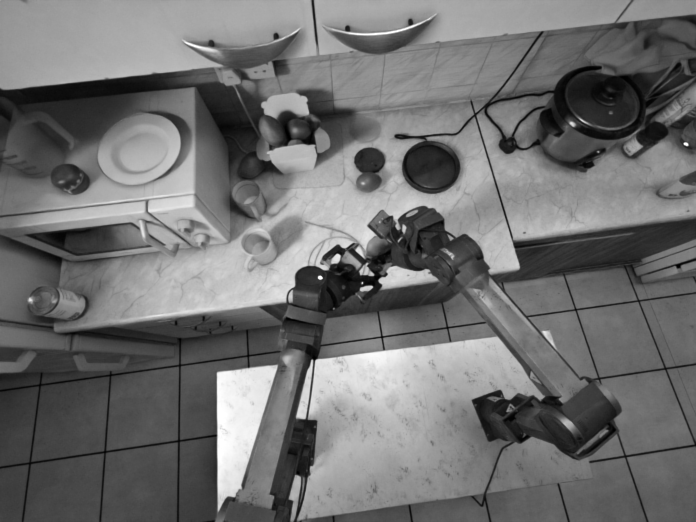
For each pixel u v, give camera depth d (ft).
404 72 3.359
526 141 3.683
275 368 2.946
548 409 1.600
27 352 3.105
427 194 3.496
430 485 2.676
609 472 5.180
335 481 2.687
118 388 5.577
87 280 3.240
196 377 5.622
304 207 3.459
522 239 3.382
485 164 3.599
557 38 3.224
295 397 1.775
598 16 1.849
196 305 3.162
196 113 2.800
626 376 5.593
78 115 2.781
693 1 1.841
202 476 5.191
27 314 3.034
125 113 2.785
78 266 3.282
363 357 2.970
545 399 1.678
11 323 2.919
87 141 2.705
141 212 2.529
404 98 3.695
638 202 3.457
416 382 2.906
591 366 5.643
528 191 3.501
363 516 5.025
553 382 1.577
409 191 3.508
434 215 1.892
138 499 5.104
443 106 3.827
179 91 2.849
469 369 2.935
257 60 1.700
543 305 5.952
